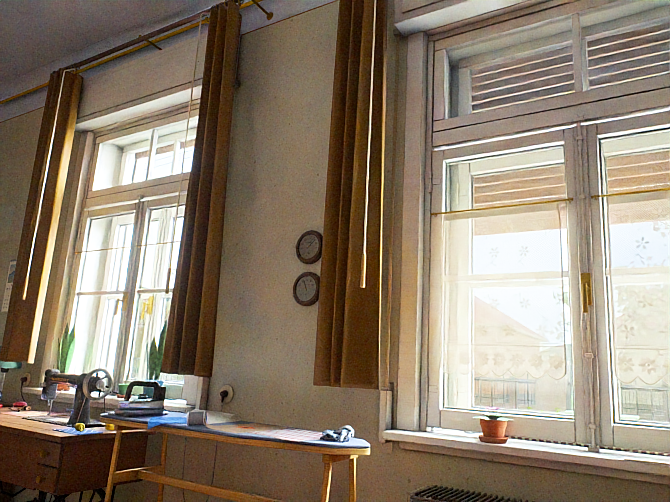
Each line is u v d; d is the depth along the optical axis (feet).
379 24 7.436
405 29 7.745
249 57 9.638
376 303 6.614
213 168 8.486
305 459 7.307
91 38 11.951
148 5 10.724
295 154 8.572
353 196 6.693
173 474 8.488
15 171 13.272
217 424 6.766
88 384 8.259
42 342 11.123
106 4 10.767
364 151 6.897
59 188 10.834
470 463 6.170
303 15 9.145
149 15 11.035
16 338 10.121
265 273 8.374
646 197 5.841
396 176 7.503
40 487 7.093
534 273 6.281
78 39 12.017
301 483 7.261
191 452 8.390
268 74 9.287
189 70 9.852
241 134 9.323
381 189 6.746
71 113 11.211
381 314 7.170
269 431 6.328
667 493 5.162
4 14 11.273
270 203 8.630
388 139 7.704
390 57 7.994
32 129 13.273
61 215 11.765
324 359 6.571
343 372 6.235
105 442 7.593
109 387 8.452
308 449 5.654
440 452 6.317
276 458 7.552
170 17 10.997
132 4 10.722
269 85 9.217
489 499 5.563
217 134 8.319
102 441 7.555
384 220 7.453
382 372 6.984
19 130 13.617
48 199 10.784
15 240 12.567
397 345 6.954
